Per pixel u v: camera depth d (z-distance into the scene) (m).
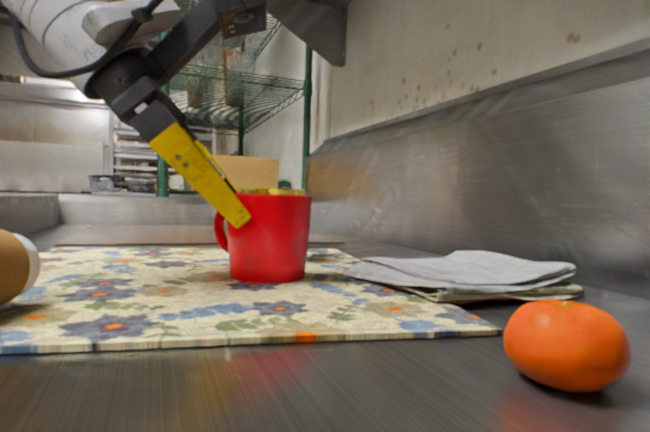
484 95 0.688
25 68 4.335
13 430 0.150
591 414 0.176
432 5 0.828
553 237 0.502
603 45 0.510
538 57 0.597
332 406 0.175
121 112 0.340
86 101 5.699
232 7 0.383
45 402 0.171
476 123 0.625
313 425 0.160
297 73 1.615
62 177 5.626
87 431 0.151
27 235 0.786
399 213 0.818
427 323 0.283
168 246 0.692
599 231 0.450
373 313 0.304
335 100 1.269
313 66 1.452
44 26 0.365
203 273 0.438
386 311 0.311
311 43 1.187
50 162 5.567
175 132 0.347
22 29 4.308
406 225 0.794
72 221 1.071
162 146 0.346
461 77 0.747
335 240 0.861
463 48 0.743
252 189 0.523
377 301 0.341
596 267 0.453
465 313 0.313
